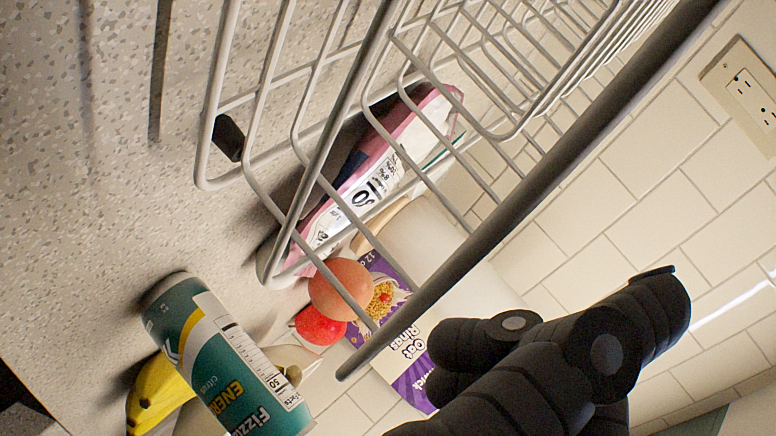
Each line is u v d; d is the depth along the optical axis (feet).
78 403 1.330
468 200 2.747
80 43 0.497
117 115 0.637
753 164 1.671
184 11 0.585
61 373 1.091
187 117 0.765
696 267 2.028
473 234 0.425
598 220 2.277
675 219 2.009
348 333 3.040
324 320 2.781
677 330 0.437
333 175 1.498
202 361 1.089
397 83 1.049
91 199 0.726
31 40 0.440
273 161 1.126
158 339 1.123
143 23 0.549
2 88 0.451
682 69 1.715
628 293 0.447
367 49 0.413
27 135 0.529
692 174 1.872
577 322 0.401
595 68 0.945
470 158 2.608
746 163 1.690
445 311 2.326
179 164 0.850
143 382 1.413
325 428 2.913
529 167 2.401
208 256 1.264
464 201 2.769
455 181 2.745
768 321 1.865
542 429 0.362
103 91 0.583
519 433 0.360
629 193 2.110
